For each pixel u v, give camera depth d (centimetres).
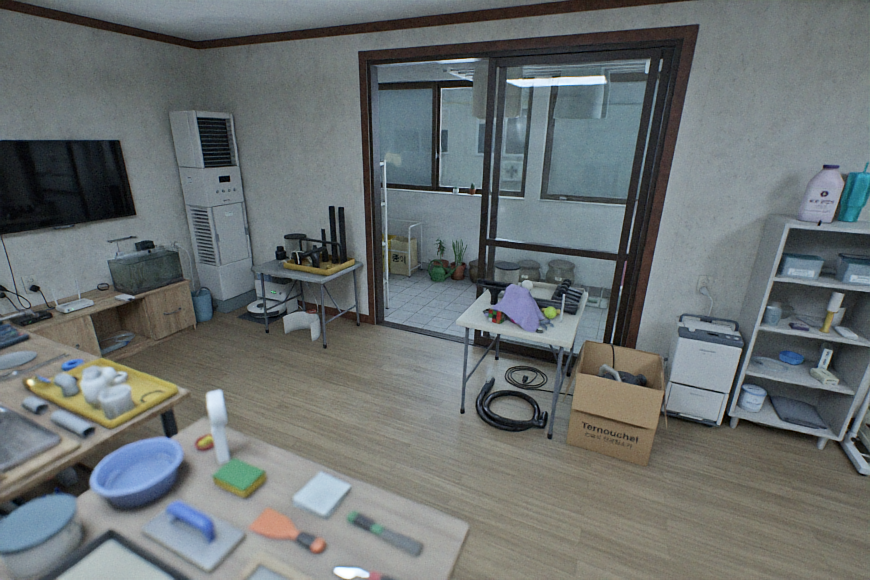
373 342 339.2
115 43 305.7
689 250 251.4
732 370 227.1
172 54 343.1
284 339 342.0
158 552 90.0
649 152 250.3
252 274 409.1
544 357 315.5
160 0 246.6
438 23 271.6
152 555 84.5
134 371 138.6
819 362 226.2
